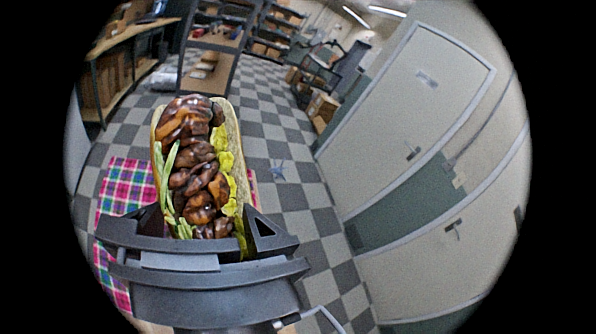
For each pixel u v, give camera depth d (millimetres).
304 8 3393
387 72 1190
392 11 1566
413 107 996
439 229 717
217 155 112
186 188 82
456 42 510
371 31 3487
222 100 124
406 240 923
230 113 127
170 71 1434
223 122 116
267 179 1500
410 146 977
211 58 1387
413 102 992
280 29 3701
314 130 2557
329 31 4209
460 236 549
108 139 722
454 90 660
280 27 3646
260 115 2136
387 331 661
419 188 928
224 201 109
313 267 1098
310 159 2011
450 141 729
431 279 621
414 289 706
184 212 85
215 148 109
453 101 683
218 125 109
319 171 1940
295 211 1407
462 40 454
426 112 897
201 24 2860
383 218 1165
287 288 54
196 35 707
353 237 1388
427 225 802
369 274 1138
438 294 498
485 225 386
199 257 51
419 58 879
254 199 503
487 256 273
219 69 1377
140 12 718
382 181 1229
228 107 126
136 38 720
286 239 101
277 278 56
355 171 1503
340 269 1170
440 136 801
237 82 2493
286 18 3580
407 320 579
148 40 1557
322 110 2598
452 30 499
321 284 1009
